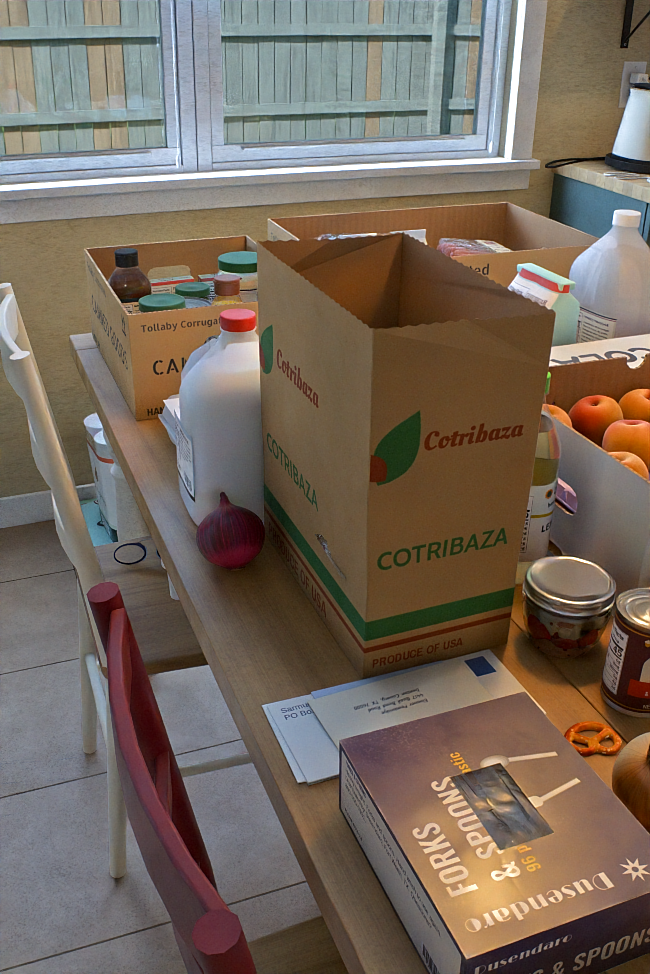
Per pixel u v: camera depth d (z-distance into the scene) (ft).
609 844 2.204
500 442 2.862
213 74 7.889
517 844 2.384
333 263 3.489
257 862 5.493
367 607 2.959
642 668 2.872
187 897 1.710
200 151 8.109
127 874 5.400
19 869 5.410
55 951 4.949
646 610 2.904
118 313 4.832
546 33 8.566
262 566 3.687
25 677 6.909
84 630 5.802
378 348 2.572
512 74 8.692
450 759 2.448
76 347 5.798
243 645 3.252
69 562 8.270
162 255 5.879
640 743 2.529
